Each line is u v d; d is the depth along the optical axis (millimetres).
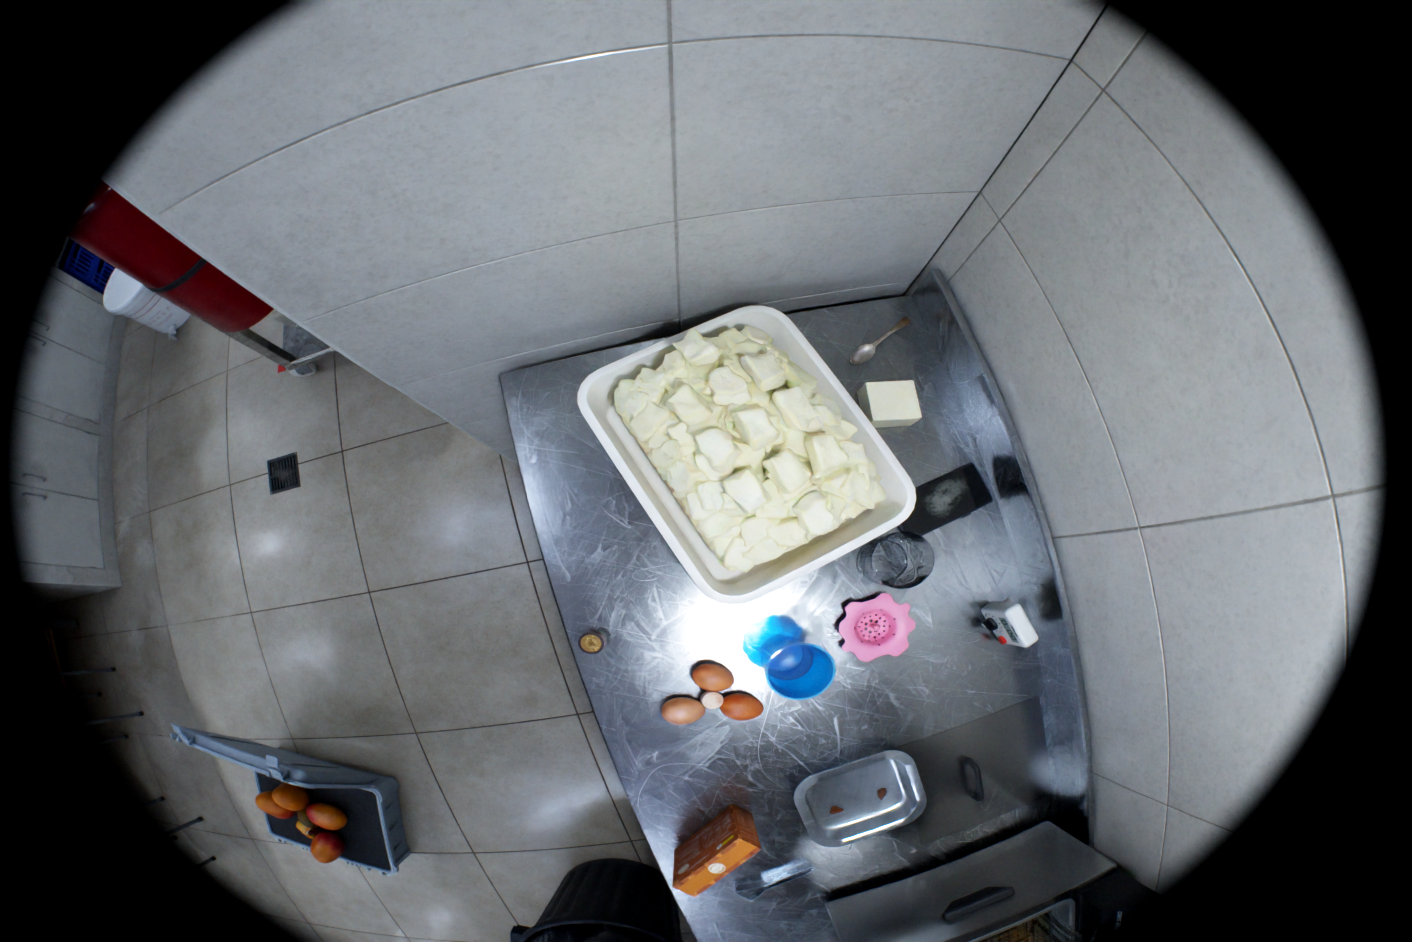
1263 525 352
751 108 431
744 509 635
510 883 1413
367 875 1385
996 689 774
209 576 1605
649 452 745
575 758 1525
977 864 651
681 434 671
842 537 770
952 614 799
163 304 1628
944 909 555
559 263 643
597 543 816
